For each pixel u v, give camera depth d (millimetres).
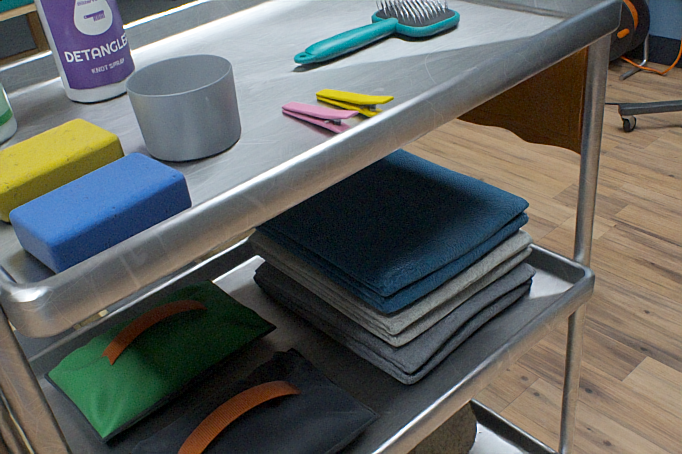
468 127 2428
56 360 907
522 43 631
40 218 474
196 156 583
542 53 647
